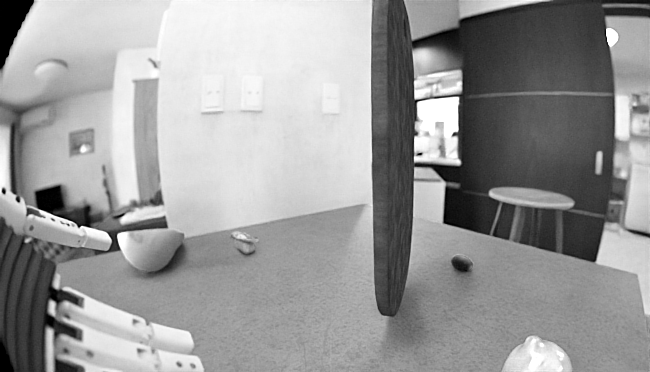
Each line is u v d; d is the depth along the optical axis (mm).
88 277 268
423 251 509
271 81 716
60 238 67
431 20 2183
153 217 665
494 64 1543
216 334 237
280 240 558
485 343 243
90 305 59
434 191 1434
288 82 757
